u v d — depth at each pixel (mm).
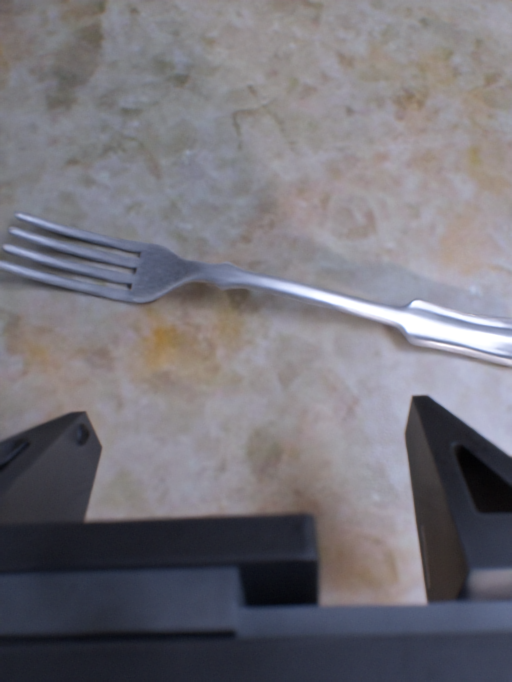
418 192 203
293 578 75
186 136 204
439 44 225
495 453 111
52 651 64
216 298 186
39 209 192
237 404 175
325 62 218
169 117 206
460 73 221
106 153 200
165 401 174
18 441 114
